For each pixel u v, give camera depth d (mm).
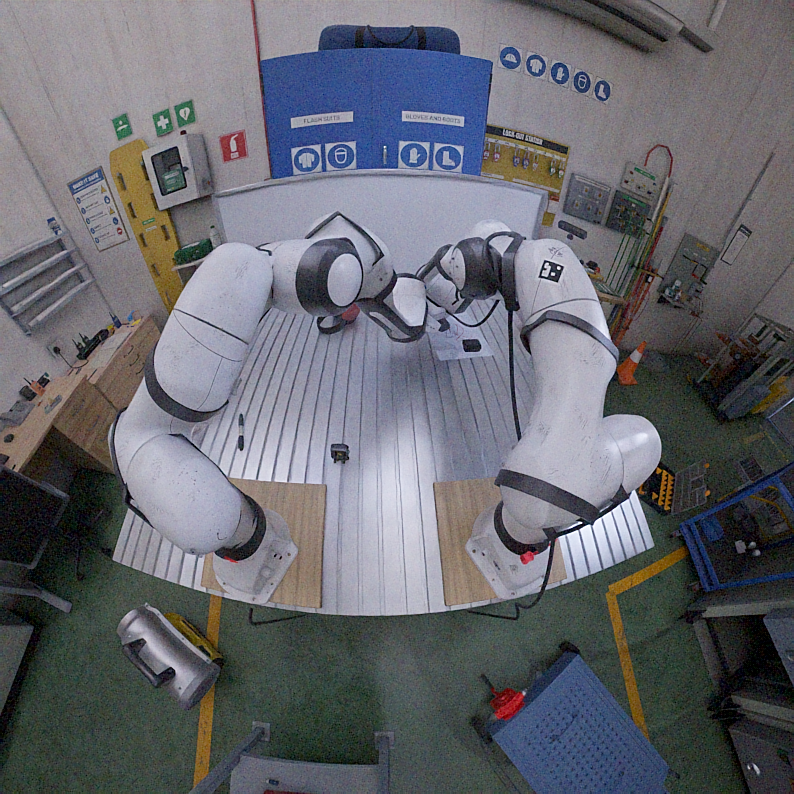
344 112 708
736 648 533
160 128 822
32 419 800
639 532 491
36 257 849
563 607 993
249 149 1096
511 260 316
